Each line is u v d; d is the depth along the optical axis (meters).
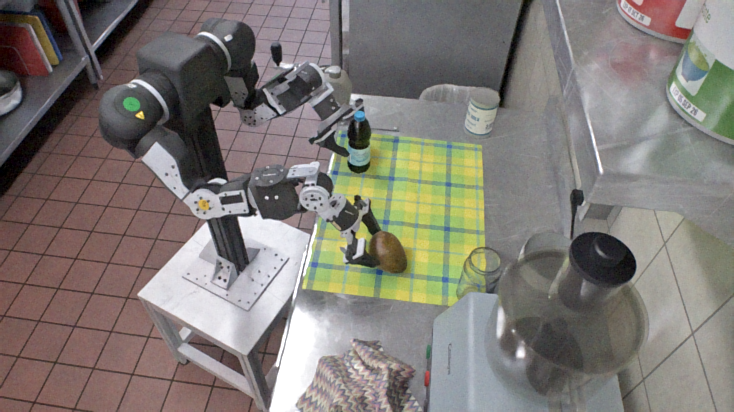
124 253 2.204
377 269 1.085
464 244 1.132
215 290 1.529
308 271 1.079
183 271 1.583
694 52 0.333
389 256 1.028
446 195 1.227
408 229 1.157
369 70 2.140
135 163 2.566
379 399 0.842
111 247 2.223
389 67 2.117
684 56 0.346
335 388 0.855
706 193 0.318
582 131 0.357
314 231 1.151
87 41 2.845
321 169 2.558
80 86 2.982
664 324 0.738
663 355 0.730
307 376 0.931
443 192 1.233
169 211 2.363
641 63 0.397
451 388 0.771
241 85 1.222
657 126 0.347
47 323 1.978
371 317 1.012
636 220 0.863
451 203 1.210
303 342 0.975
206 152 1.202
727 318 0.599
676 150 0.331
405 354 0.962
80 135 2.699
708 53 0.320
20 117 2.450
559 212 1.199
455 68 2.080
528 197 1.229
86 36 2.831
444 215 1.185
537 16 1.750
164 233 2.279
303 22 3.485
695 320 0.663
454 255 1.106
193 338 1.950
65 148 2.632
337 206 0.972
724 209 0.326
